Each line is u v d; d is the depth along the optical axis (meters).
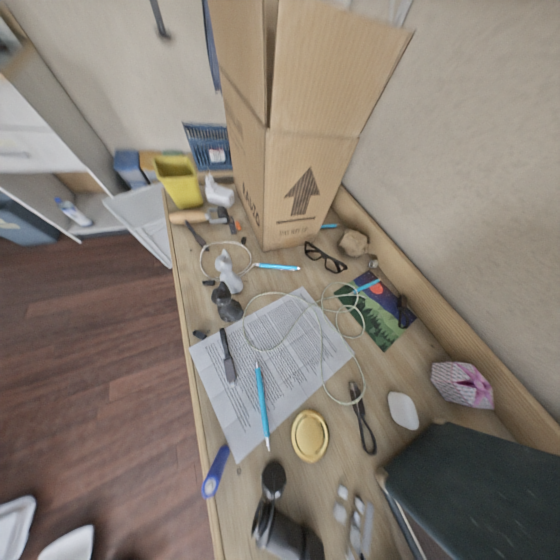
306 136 0.215
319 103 0.188
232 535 0.190
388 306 0.392
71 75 0.939
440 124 0.288
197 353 0.274
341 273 0.421
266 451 0.231
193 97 1.180
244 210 0.474
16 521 0.611
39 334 0.957
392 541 0.210
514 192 0.240
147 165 1.204
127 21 0.870
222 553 0.183
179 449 0.830
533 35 0.196
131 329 1.054
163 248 1.157
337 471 0.234
